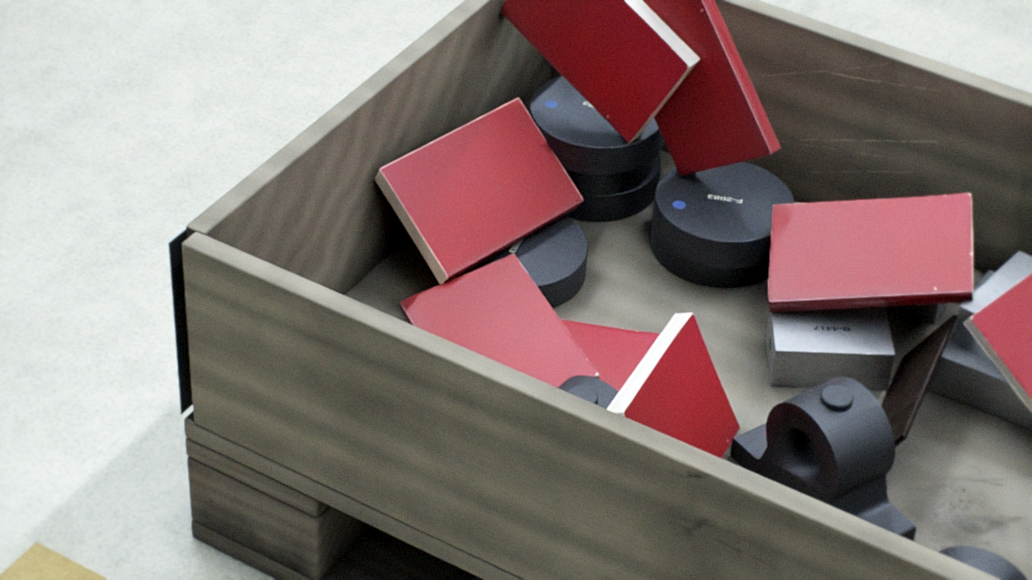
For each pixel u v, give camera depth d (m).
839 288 1.980
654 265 2.113
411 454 1.782
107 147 2.470
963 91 2.028
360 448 1.813
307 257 1.972
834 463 1.785
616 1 2.037
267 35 2.658
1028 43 2.711
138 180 2.426
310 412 1.823
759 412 1.958
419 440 1.768
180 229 2.362
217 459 1.927
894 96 2.071
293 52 2.632
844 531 1.573
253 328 1.805
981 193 2.077
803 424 1.803
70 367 2.185
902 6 2.766
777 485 1.606
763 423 1.947
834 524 1.578
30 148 2.463
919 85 2.050
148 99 2.545
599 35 2.065
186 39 2.645
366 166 2.006
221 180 2.432
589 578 1.747
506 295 1.994
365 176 2.011
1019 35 2.724
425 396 1.735
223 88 2.569
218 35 2.654
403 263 2.100
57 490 2.053
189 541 2.010
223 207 1.835
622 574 1.723
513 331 1.960
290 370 1.808
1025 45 2.707
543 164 2.105
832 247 2.013
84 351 2.204
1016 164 2.040
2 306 2.253
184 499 2.051
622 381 1.959
